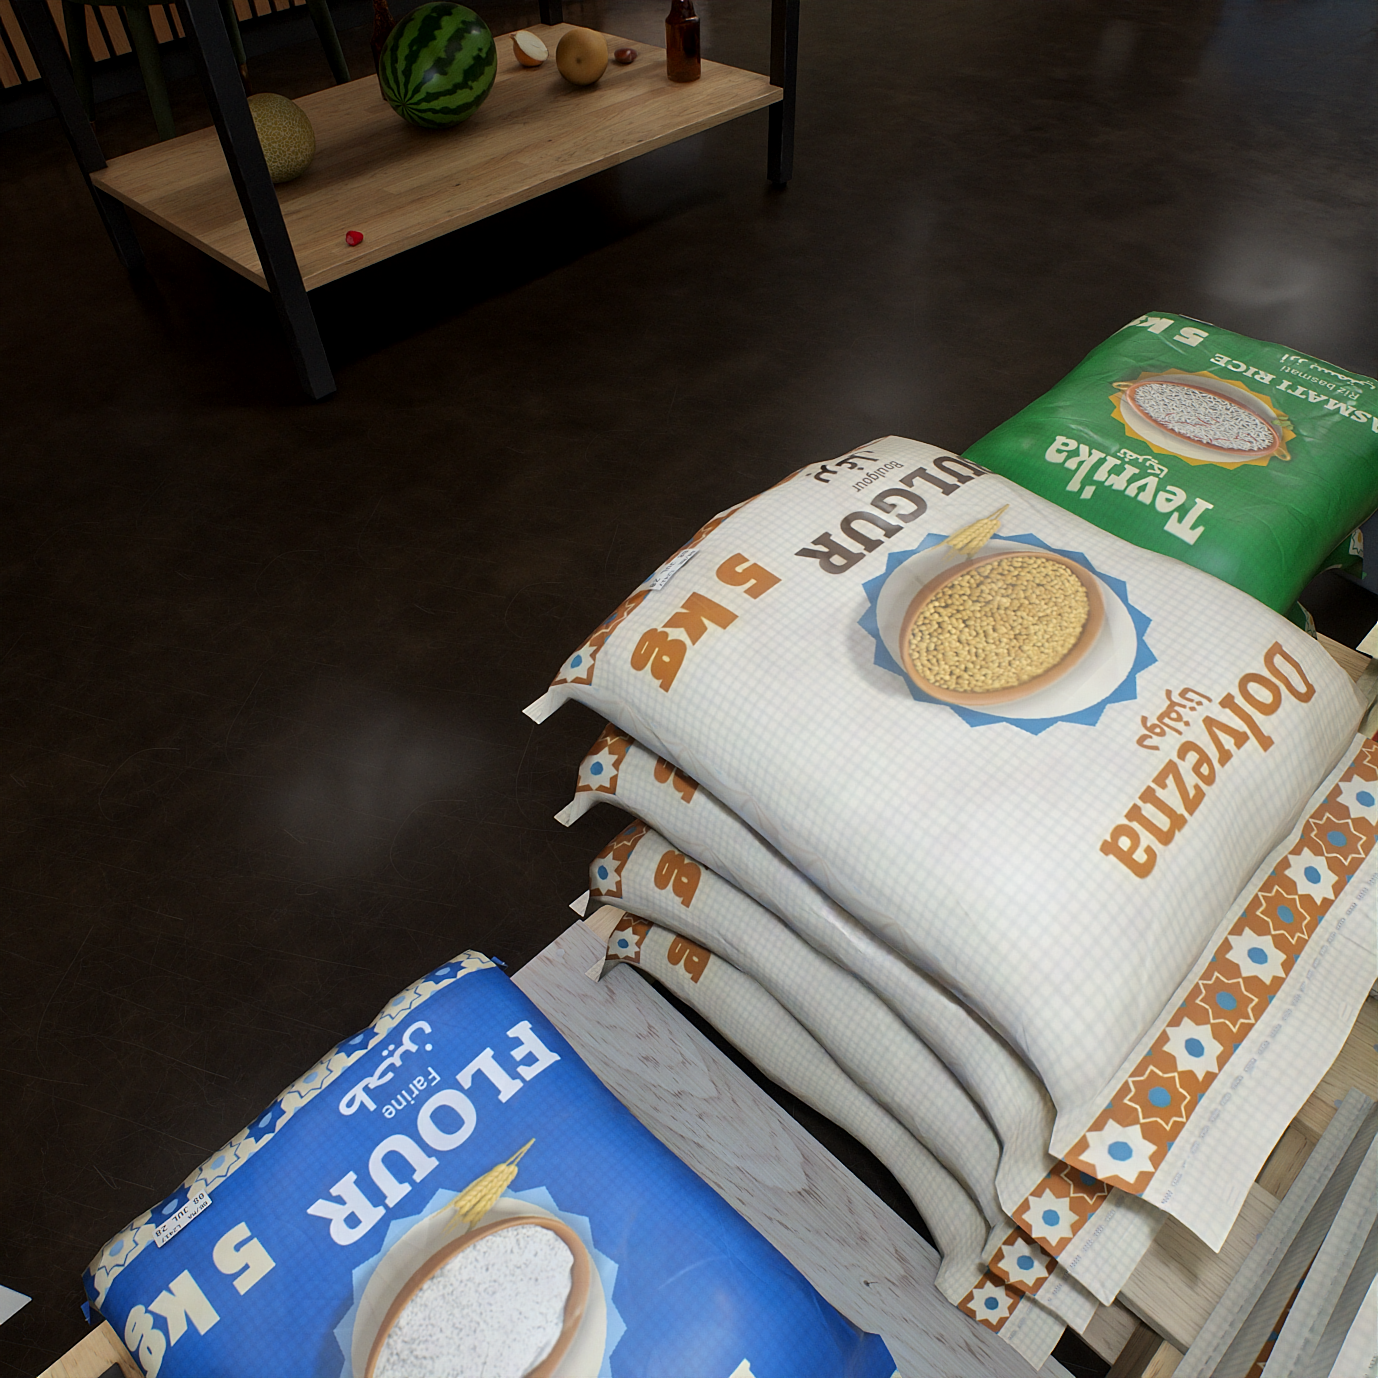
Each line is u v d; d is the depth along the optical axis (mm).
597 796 611
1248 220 1961
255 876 1013
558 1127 507
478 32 1772
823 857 430
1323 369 773
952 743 409
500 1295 455
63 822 1065
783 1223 653
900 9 3016
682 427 1521
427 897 991
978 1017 456
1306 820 478
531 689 1173
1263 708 423
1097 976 361
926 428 1501
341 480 1461
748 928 596
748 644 453
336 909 985
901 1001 487
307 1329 447
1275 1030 414
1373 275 1798
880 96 2485
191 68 2825
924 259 1872
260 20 2887
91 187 1826
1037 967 365
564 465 1466
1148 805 388
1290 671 434
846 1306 619
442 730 1135
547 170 1708
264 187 1355
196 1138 839
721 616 466
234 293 1877
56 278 1959
